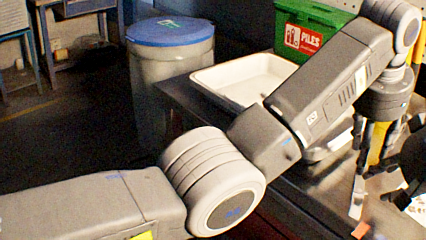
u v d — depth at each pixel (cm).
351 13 111.0
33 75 280.6
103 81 302.4
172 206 31.3
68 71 321.1
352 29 37.6
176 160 34.8
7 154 206.4
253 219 115.9
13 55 299.3
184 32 149.1
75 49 326.1
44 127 236.6
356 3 110.2
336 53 36.9
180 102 93.0
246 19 376.1
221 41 396.3
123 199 29.5
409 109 93.5
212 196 31.1
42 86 293.3
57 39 304.6
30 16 294.4
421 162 39.2
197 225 32.6
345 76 35.4
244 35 387.4
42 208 26.2
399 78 42.5
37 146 216.5
